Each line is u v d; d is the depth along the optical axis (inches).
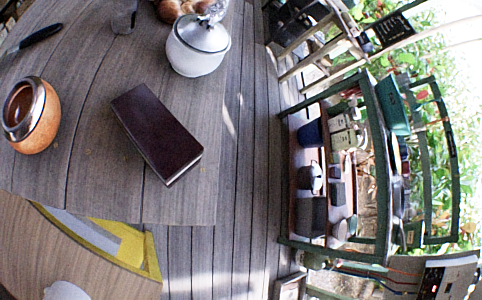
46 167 5.16
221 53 8.60
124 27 7.82
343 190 39.24
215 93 11.25
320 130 55.53
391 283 26.35
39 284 5.13
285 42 66.78
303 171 50.17
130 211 7.33
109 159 7.26
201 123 10.33
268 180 52.39
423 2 19.39
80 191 6.12
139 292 11.49
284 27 55.14
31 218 7.22
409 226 23.74
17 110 2.91
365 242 37.02
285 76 60.74
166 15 9.27
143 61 8.99
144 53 9.08
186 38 7.46
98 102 7.29
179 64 8.65
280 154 56.79
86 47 6.95
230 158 46.88
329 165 40.18
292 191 49.51
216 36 8.08
